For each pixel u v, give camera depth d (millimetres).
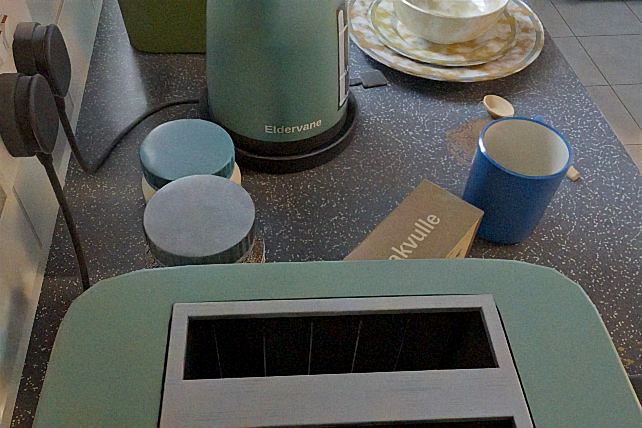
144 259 552
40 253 545
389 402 276
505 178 519
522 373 290
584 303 318
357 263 329
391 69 764
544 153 570
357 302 311
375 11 811
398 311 311
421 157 659
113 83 719
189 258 389
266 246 569
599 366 295
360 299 312
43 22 594
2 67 398
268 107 582
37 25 433
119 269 544
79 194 601
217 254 391
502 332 303
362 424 272
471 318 321
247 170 634
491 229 569
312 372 356
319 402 275
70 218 469
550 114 718
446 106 720
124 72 734
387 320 317
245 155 618
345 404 275
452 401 278
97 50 761
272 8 511
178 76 734
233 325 311
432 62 737
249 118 596
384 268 327
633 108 2220
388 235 486
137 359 286
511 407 277
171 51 761
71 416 267
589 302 319
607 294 550
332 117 623
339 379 282
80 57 721
